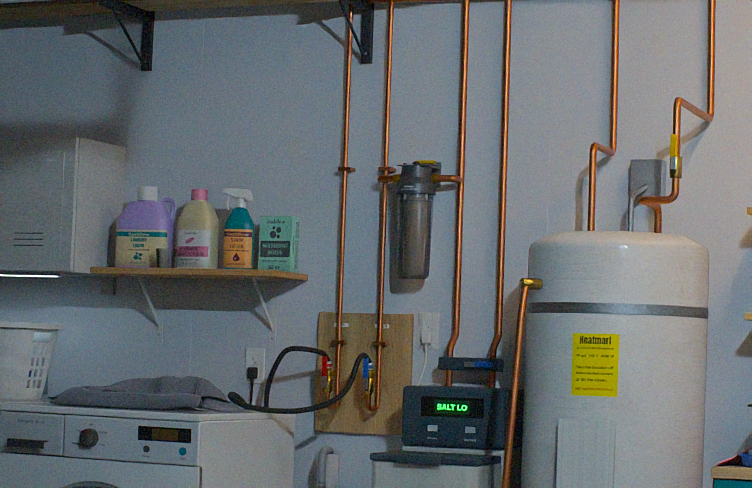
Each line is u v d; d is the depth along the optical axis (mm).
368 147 6036
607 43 5754
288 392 6087
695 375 5210
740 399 5525
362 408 5964
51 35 6526
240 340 6165
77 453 5503
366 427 5954
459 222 5865
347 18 5896
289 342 6096
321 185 6090
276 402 6101
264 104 6188
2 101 6586
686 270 5185
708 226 5597
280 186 6146
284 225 6032
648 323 5124
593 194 5473
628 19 5733
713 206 5595
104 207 6250
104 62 6434
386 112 5974
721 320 5563
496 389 5589
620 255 5130
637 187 5638
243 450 5617
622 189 5707
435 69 5965
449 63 5949
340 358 5986
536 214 5805
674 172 5160
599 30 5767
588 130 5760
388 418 5928
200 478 5363
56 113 6495
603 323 5128
